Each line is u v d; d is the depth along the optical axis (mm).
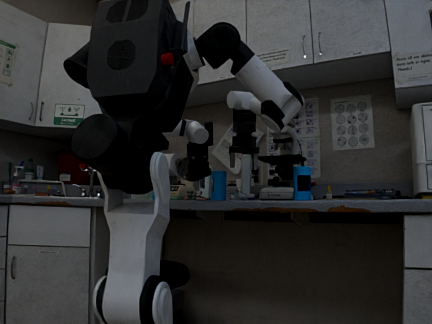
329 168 1707
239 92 1235
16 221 1614
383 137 1580
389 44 1310
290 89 982
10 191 1831
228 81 1747
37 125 2076
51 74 2134
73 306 1632
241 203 1247
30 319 1571
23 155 2294
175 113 924
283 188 1297
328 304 1620
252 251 1876
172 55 830
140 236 843
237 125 1252
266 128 1921
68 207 1687
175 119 940
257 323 1804
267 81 953
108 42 830
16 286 1575
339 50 1422
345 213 1610
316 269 1677
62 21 2600
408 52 1265
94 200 1674
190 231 2108
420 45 1242
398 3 1301
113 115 824
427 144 1066
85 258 1677
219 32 877
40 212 1649
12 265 1556
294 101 1010
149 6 828
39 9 2414
